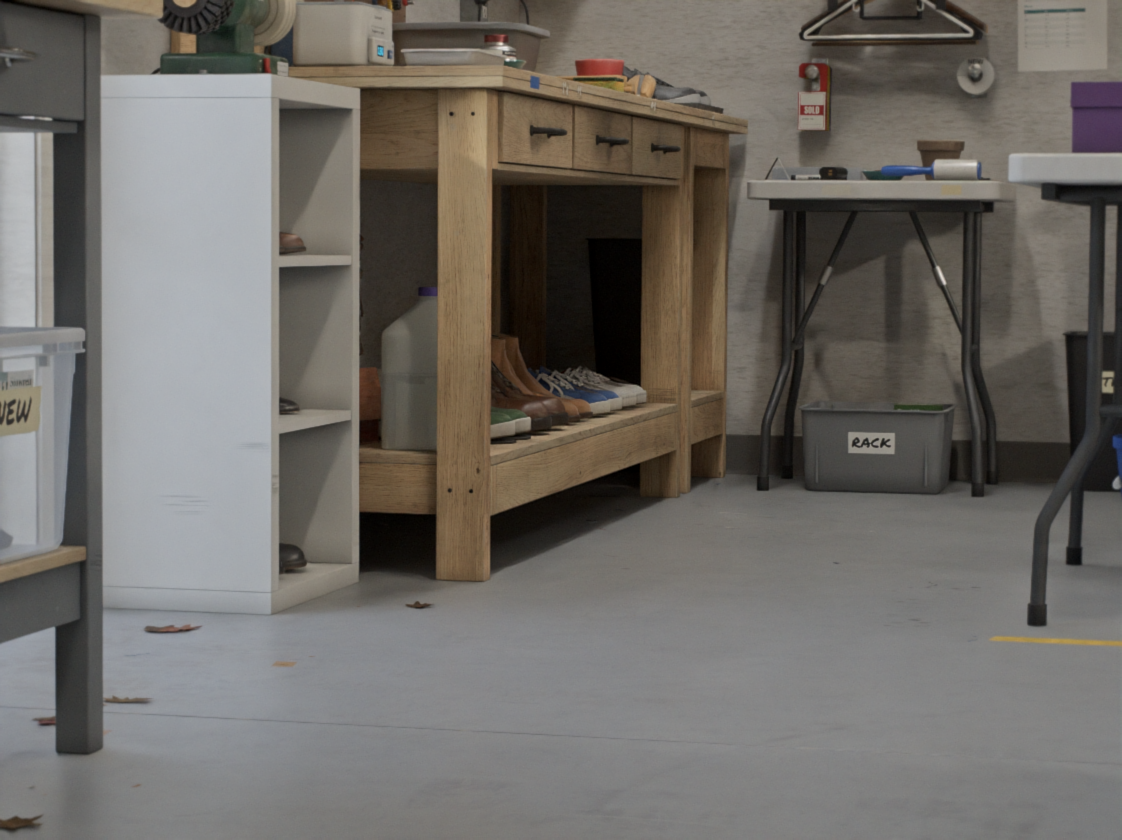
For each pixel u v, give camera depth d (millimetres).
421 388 5101
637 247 6816
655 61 7263
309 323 4940
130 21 4863
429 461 5048
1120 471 5087
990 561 5372
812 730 3531
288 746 3396
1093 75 6999
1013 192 6935
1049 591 4926
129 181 4562
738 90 7215
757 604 4726
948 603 4756
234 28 4698
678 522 6054
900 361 7159
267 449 4534
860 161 7152
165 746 3390
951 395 7133
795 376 7065
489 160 4966
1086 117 4340
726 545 5615
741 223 7235
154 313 4566
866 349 7178
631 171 6029
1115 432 6818
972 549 5575
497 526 5945
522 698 3757
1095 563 5352
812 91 7055
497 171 5179
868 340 7175
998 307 7091
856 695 3801
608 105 5668
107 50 4771
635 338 6845
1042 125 7036
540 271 7238
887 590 4924
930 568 5253
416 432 5109
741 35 7205
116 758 3311
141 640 4261
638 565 5267
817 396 7216
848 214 7167
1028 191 7055
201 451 4562
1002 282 7085
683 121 6390
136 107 4551
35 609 3200
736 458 7274
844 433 6770
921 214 7123
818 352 7208
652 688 3847
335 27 5021
